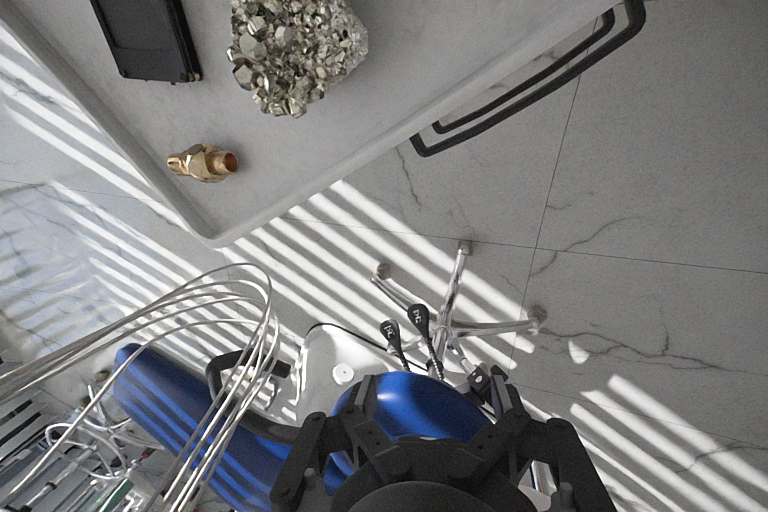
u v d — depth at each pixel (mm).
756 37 854
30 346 2392
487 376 872
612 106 962
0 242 1960
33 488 2687
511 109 298
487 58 236
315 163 306
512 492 160
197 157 302
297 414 1630
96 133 1472
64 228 1791
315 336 1639
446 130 407
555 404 1474
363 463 198
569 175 1060
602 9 202
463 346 1468
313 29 212
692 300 1139
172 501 2976
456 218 1214
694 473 1438
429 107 244
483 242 1229
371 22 247
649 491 1543
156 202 1560
